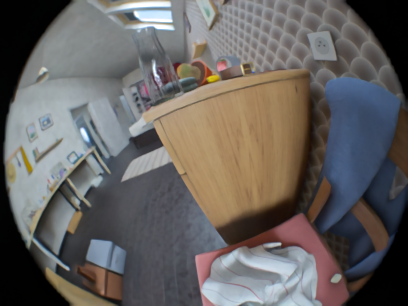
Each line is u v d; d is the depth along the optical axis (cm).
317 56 18.5
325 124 28.3
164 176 165.6
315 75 23.8
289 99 28.4
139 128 286.5
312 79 25.8
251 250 26.2
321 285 9.4
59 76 114.5
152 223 103.1
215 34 71.7
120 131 398.8
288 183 44.8
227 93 25.9
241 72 27.7
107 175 245.0
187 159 31.9
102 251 58.4
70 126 183.4
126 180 191.5
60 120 147.8
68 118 176.2
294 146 36.2
